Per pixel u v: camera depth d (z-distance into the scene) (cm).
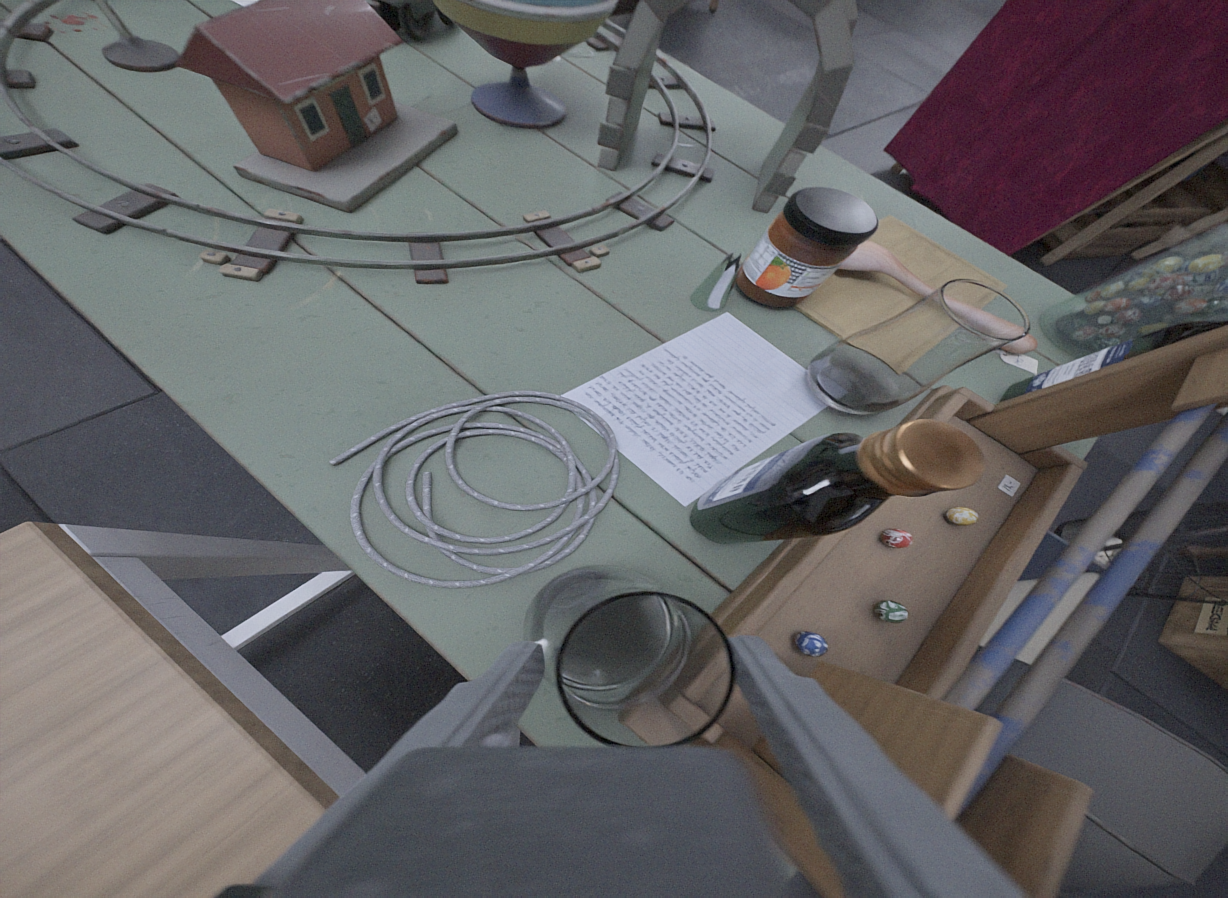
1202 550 103.5
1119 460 117.7
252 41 23.7
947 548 25.2
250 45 23.7
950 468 12.2
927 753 11.9
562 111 39.5
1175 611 98.3
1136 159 103.3
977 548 25.6
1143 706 88.1
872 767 6.6
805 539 23.3
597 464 25.3
